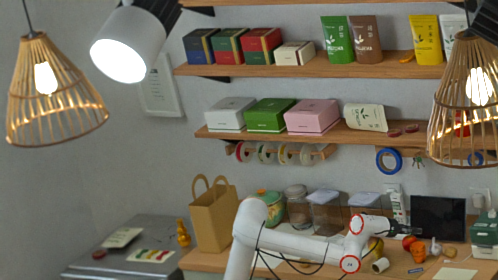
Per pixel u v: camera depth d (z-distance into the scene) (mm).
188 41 5833
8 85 6295
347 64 5515
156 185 6515
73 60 6442
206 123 6212
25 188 6406
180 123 6286
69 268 6211
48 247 6547
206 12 5883
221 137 5929
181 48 6105
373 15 5400
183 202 6477
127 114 6419
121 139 6502
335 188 6013
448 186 5726
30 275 6450
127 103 6391
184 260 5929
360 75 5407
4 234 6301
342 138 5626
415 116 5663
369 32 5424
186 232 6158
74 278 6124
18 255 6380
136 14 2015
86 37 6345
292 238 5214
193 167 6358
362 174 5913
